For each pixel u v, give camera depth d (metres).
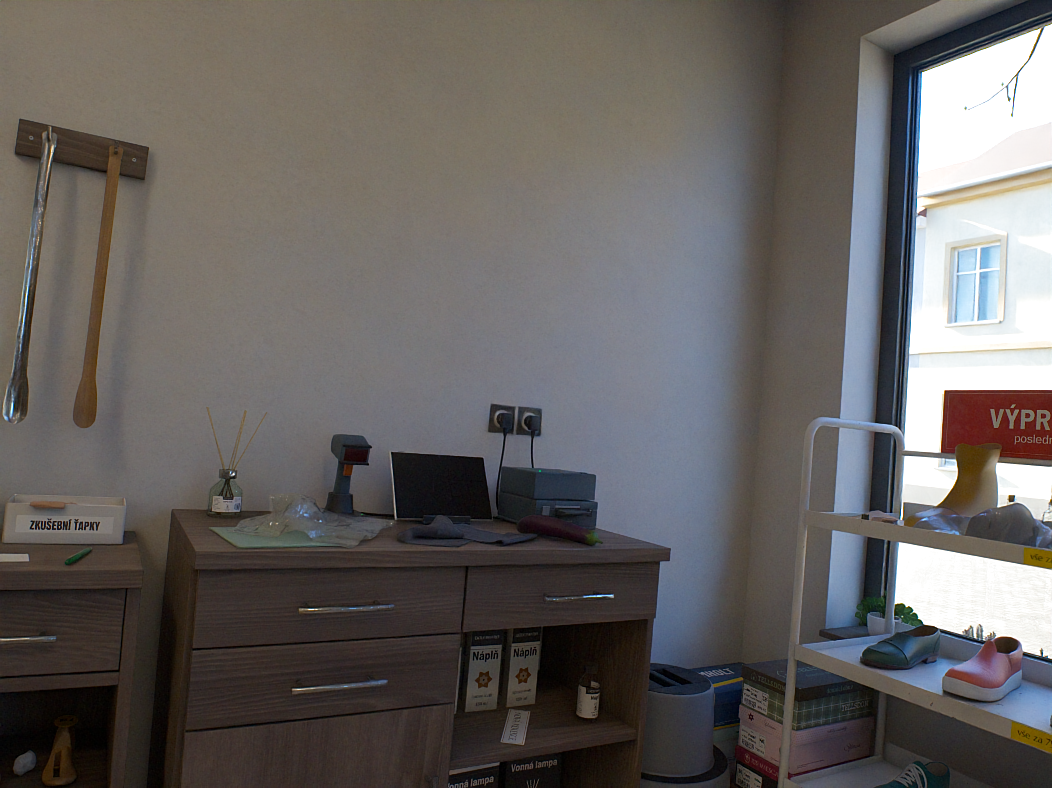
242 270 1.677
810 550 2.270
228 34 1.659
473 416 1.968
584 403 2.145
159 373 1.591
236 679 1.223
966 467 1.679
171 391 1.603
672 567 2.311
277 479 1.716
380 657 1.349
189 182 1.620
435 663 1.403
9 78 1.449
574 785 1.858
